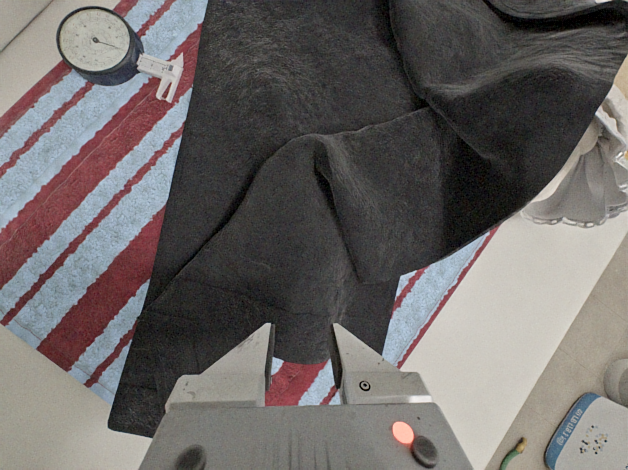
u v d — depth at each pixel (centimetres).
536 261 25.9
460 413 24.3
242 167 22.9
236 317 20.6
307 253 19.0
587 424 109.7
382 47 25.4
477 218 21.5
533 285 25.7
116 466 21.6
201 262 20.9
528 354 25.2
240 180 22.9
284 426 6.4
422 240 23.3
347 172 21.3
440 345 24.5
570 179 23.4
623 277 125.4
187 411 6.5
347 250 21.9
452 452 6.1
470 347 24.8
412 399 8.2
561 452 110.6
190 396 7.7
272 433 6.2
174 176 22.7
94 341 21.7
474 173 23.6
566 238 26.4
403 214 23.2
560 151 17.3
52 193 22.2
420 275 24.4
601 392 120.4
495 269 25.5
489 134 20.2
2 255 21.5
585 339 121.6
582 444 107.0
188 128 23.1
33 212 22.0
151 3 24.0
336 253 20.6
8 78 22.9
